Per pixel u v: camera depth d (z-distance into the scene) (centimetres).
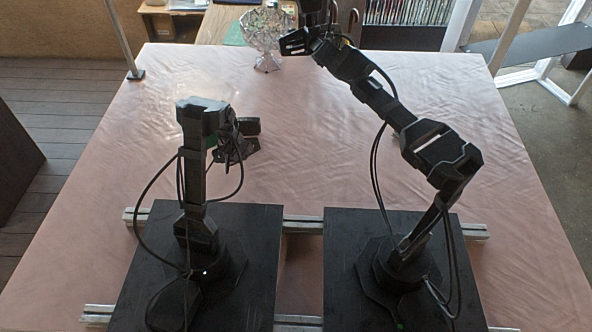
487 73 161.0
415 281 88.1
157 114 143.8
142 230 111.0
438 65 164.7
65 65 317.1
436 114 144.2
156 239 103.9
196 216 86.0
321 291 99.3
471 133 137.6
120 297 93.5
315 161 128.6
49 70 312.5
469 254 106.3
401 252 81.7
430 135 67.8
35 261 104.7
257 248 102.2
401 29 295.9
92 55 320.3
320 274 102.3
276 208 110.6
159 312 85.8
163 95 151.1
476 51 243.9
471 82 157.0
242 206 111.0
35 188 234.1
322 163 128.0
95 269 103.2
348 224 107.1
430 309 86.4
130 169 126.1
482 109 146.1
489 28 355.8
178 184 81.9
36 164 240.9
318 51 78.7
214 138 134.2
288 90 153.4
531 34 257.0
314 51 82.2
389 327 89.0
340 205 116.9
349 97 150.6
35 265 104.0
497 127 139.6
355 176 124.4
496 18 368.9
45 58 323.4
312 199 118.4
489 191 120.6
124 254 106.1
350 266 98.9
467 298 93.6
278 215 109.0
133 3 285.0
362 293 94.2
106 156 129.8
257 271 97.9
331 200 118.1
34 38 310.3
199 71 161.5
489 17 370.2
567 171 244.0
